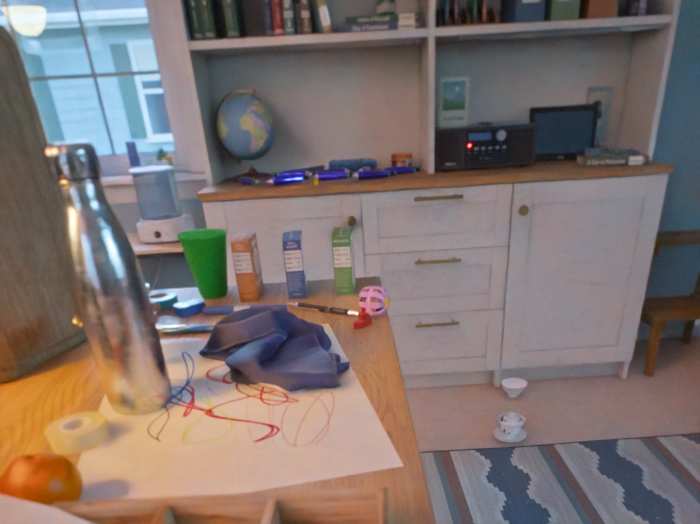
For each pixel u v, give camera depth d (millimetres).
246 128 2010
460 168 2082
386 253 2088
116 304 566
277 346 741
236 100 2000
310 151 2270
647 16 1876
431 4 1828
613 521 1616
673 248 2567
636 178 1994
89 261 544
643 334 2760
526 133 2032
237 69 2119
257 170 2296
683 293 2678
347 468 520
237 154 2093
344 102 2190
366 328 841
